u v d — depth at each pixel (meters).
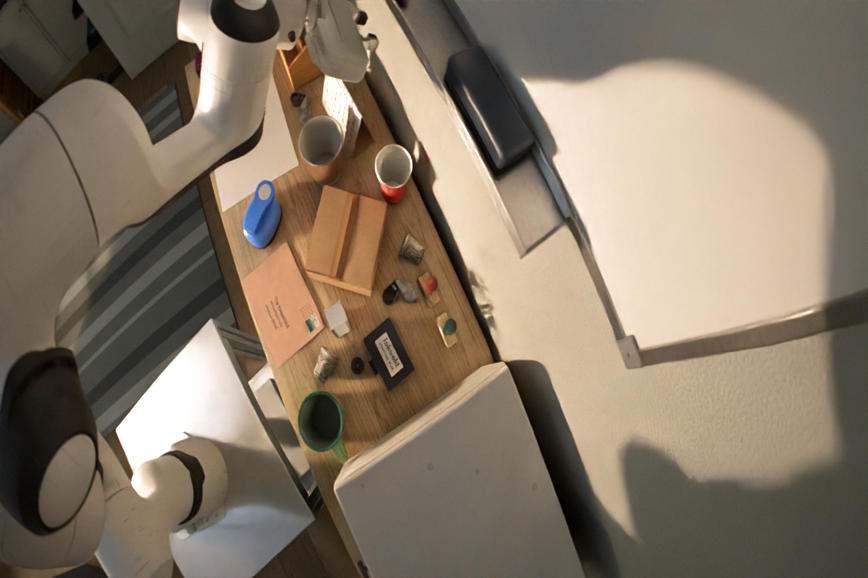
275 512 0.717
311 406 0.700
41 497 0.139
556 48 0.281
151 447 0.703
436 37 0.395
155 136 1.607
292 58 0.852
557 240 0.427
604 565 0.622
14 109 1.278
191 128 0.368
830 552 0.127
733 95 0.147
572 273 0.422
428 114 0.642
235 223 0.782
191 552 0.677
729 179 0.172
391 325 0.767
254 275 0.766
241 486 0.718
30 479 0.131
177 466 0.561
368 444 0.739
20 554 0.154
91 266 1.466
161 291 1.496
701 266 0.221
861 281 0.091
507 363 0.768
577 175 0.329
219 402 0.740
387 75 0.755
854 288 0.096
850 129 0.078
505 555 0.540
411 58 0.604
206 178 1.605
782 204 0.137
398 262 0.803
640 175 0.252
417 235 0.816
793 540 0.171
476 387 0.598
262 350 1.094
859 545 0.097
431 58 0.389
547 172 0.369
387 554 0.526
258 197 0.730
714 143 0.175
